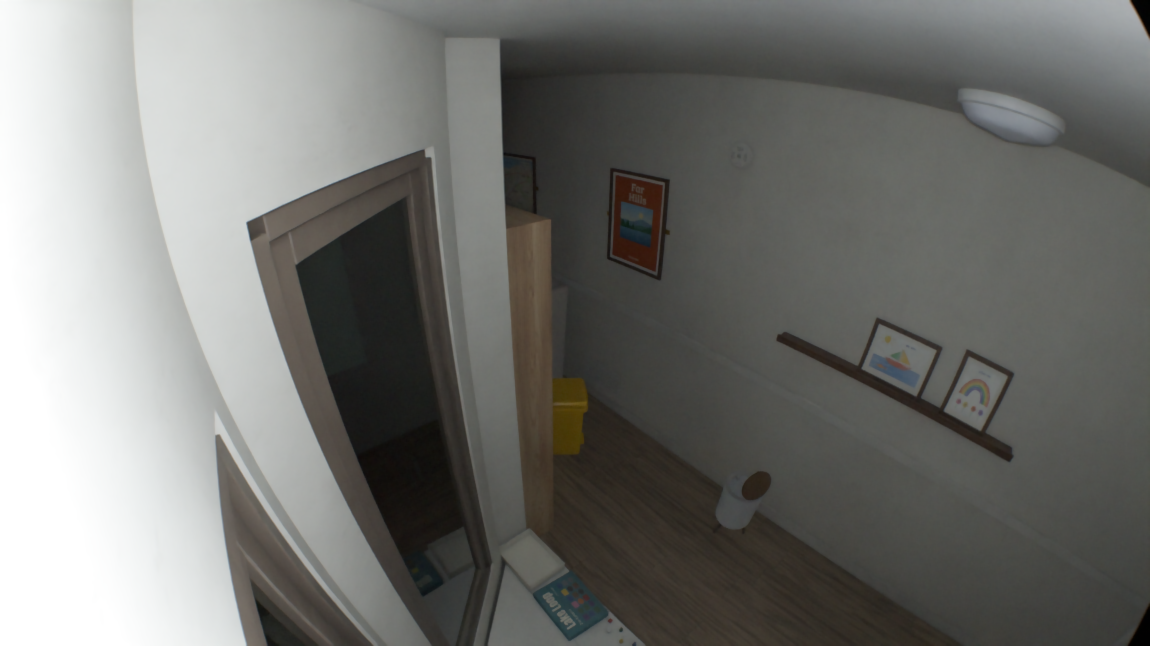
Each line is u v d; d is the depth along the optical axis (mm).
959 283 1236
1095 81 191
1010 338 1084
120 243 164
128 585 78
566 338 3637
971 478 1292
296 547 395
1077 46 157
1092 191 663
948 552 1398
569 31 892
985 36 280
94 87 125
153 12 190
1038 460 1001
